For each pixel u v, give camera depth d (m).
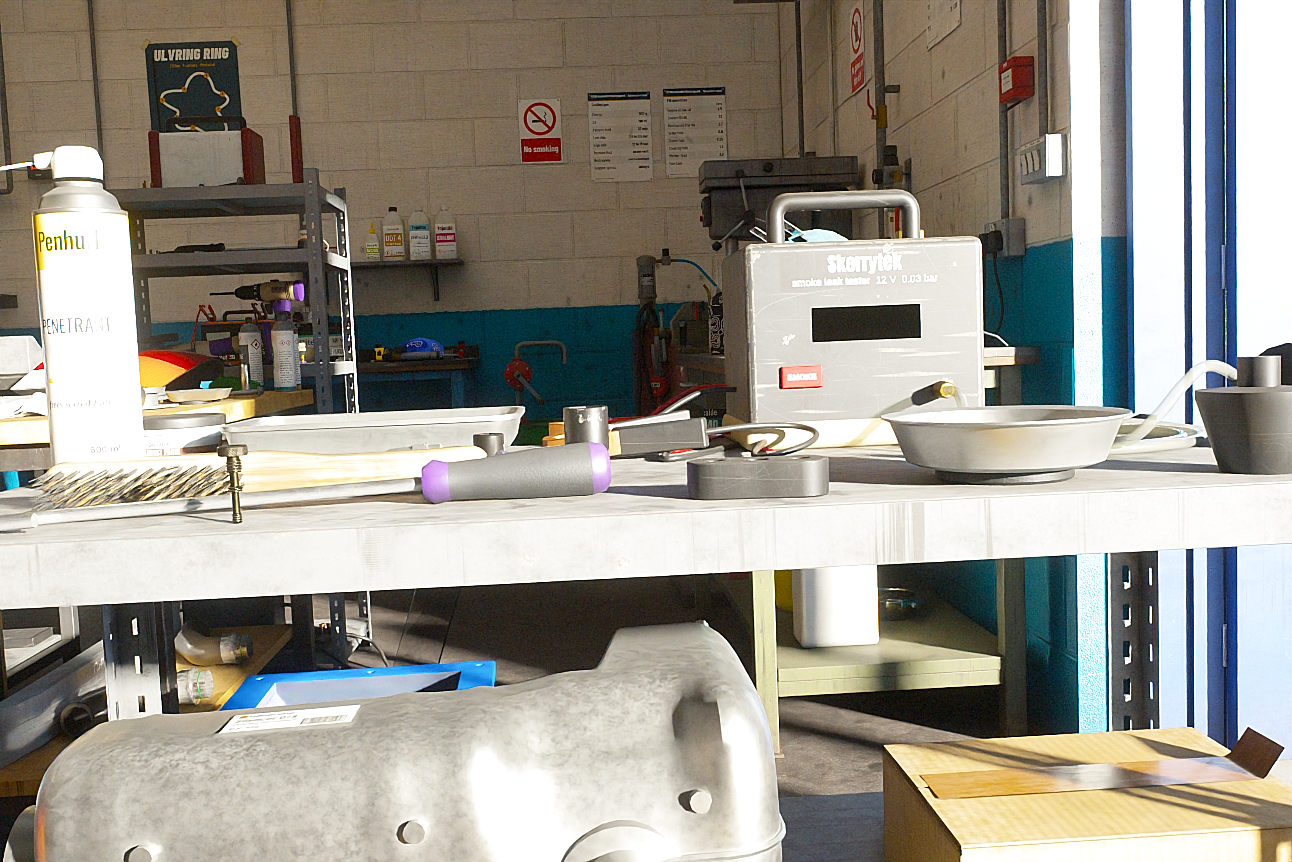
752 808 0.826
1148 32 2.469
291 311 5.701
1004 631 2.735
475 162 5.747
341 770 0.809
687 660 0.919
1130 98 2.483
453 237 5.629
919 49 3.554
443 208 5.625
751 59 5.782
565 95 5.745
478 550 0.665
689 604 4.259
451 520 0.668
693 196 5.815
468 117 5.727
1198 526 0.687
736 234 4.255
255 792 0.802
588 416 0.835
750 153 5.816
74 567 0.653
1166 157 2.490
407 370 5.146
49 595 0.653
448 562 0.664
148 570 0.655
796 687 2.721
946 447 0.712
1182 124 2.487
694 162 5.799
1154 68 2.475
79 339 0.883
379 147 5.714
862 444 0.997
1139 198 2.493
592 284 5.820
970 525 0.680
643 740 0.857
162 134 3.587
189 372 3.113
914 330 0.993
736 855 0.820
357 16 5.664
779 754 2.723
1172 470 0.760
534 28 5.714
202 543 0.656
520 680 3.434
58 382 0.887
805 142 5.284
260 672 3.636
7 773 2.225
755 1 4.762
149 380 2.810
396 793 0.804
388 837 0.801
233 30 5.636
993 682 2.747
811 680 2.723
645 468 0.900
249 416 2.695
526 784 0.831
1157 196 2.495
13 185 5.632
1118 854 0.792
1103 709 2.623
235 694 1.908
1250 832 0.796
